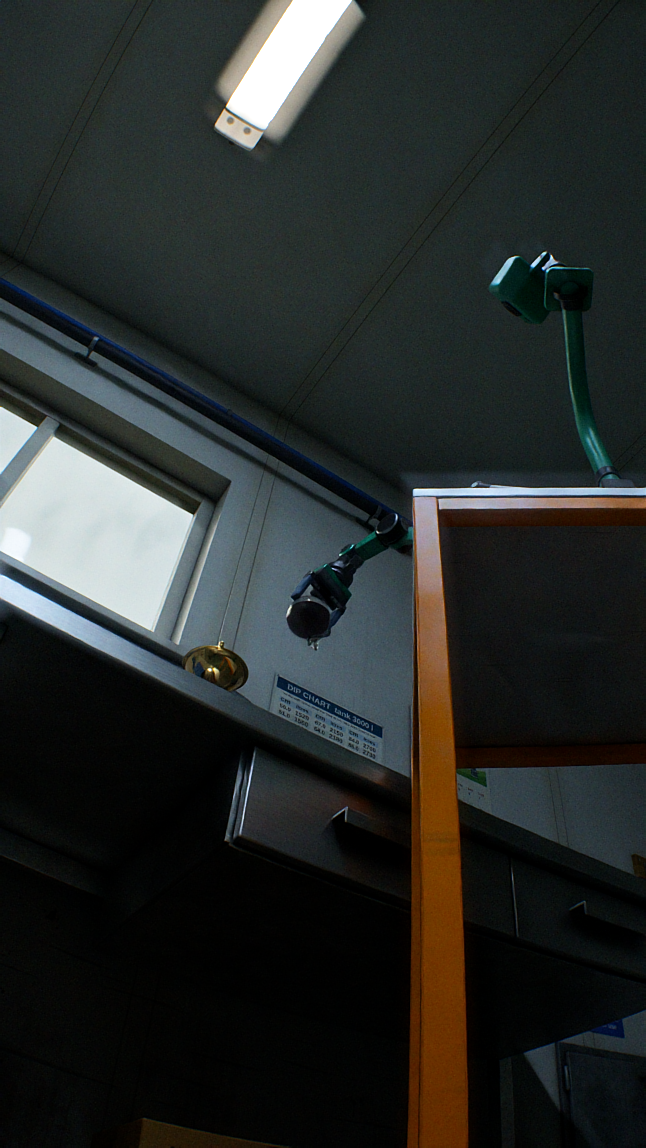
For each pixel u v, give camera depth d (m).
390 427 2.900
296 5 1.878
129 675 0.894
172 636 1.937
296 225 2.422
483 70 2.039
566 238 2.365
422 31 1.978
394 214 2.373
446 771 0.491
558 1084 1.527
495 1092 1.356
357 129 2.198
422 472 3.018
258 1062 1.214
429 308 2.579
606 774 2.574
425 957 0.388
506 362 2.684
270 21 1.988
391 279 2.522
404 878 0.944
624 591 0.816
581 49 1.958
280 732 0.959
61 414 2.276
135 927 1.042
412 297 2.558
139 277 2.573
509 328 2.598
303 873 0.885
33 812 1.132
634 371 2.651
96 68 2.095
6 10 1.959
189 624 1.875
